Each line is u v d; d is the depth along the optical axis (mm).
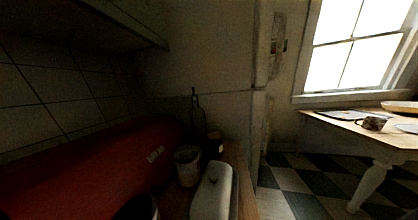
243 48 348
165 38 348
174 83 458
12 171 156
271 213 804
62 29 238
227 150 399
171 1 348
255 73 372
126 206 152
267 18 306
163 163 282
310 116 1018
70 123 310
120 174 199
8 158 222
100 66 388
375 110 955
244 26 325
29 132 246
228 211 181
